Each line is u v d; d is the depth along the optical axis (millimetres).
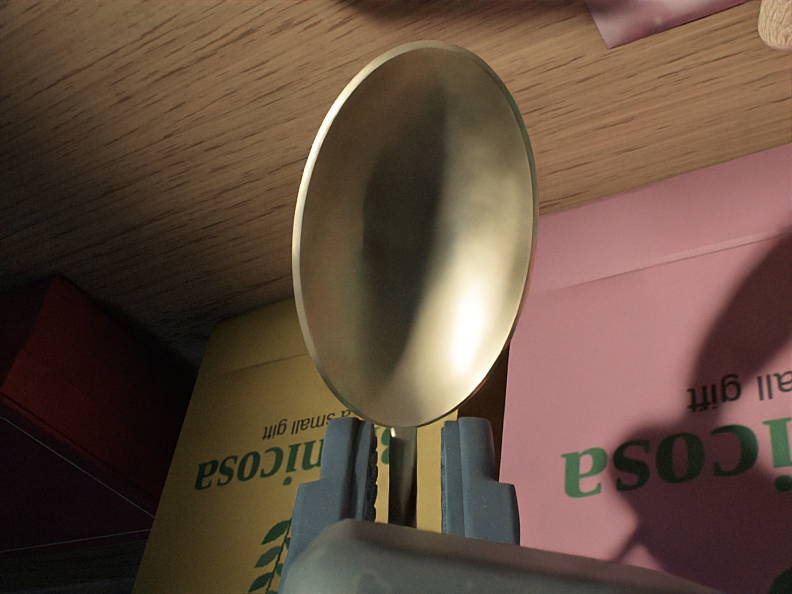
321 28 317
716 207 327
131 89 349
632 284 326
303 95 341
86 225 414
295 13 313
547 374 323
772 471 262
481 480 196
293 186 378
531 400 320
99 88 350
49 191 399
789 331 285
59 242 426
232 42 326
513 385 327
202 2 314
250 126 356
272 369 410
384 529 54
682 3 291
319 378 391
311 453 368
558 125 336
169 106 353
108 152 376
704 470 272
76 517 483
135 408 466
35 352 422
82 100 356
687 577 256
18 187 400
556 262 351
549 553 57
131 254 426
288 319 424
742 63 306
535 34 308
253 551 354
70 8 323
